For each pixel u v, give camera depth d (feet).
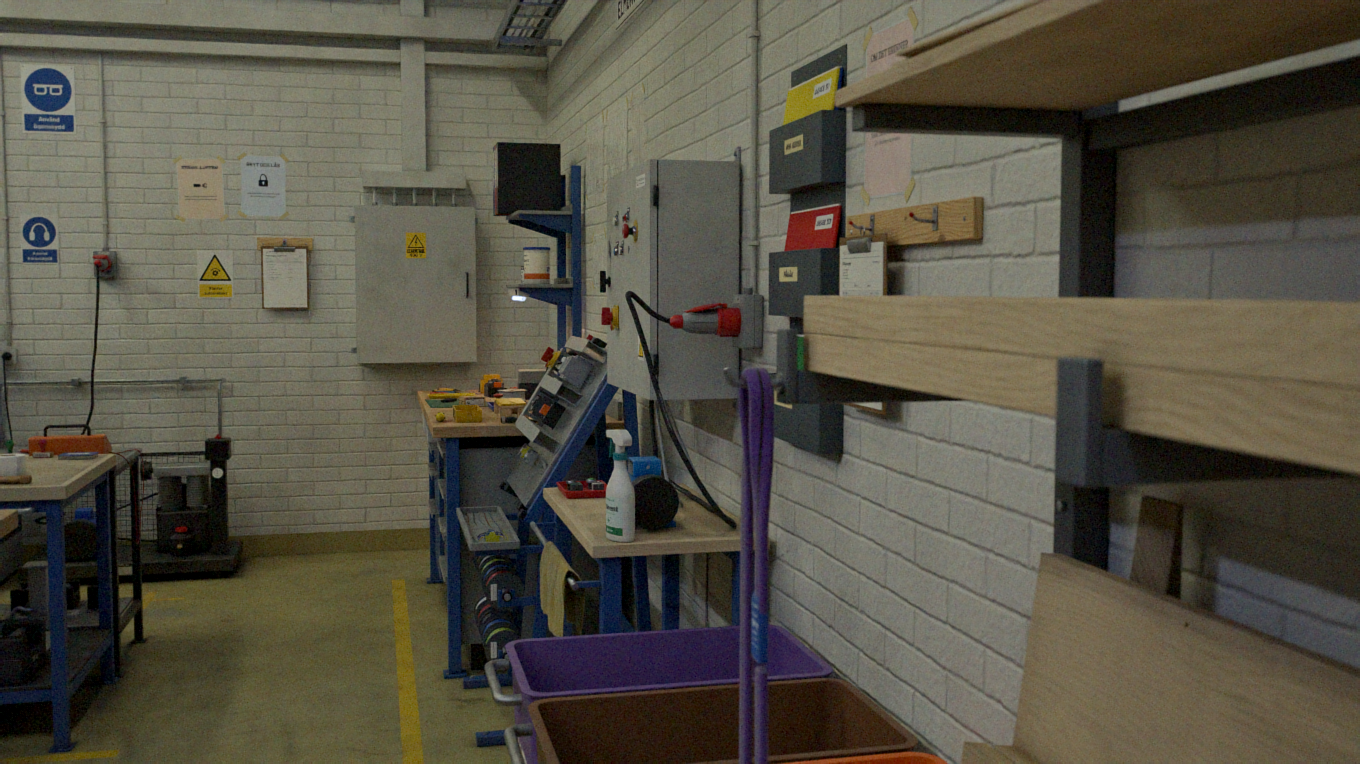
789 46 9.305
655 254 10.377
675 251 10.415
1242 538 4.511
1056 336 3.178
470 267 21.412
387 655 15.683
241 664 15.301
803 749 8.065
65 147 20.412
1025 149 5.968
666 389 10.473
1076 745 4.840
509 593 12.525
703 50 11.709
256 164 21.113
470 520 13.951
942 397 5.126
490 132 21.990
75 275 20.570
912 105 5.017
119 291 20.743
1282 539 4.312
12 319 20.392
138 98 20.622
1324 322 2.280
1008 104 5.008
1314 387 2.308
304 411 21.556
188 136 20.839
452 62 21.538
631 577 15.412
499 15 21.897
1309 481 4.183
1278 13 3.356
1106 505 5.318
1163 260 4.938
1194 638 4.258
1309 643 4.194
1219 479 2.971
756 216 10.094
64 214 20.473
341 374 21.661
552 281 21.837
